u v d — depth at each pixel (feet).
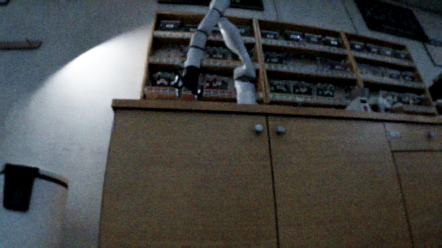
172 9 6.695
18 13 6.139
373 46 6.443
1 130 4.605
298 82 5.997
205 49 6.094
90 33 6.021
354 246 2.952
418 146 3.785
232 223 2.946
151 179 3.062
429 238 3.081
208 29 4.204
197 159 3.248
